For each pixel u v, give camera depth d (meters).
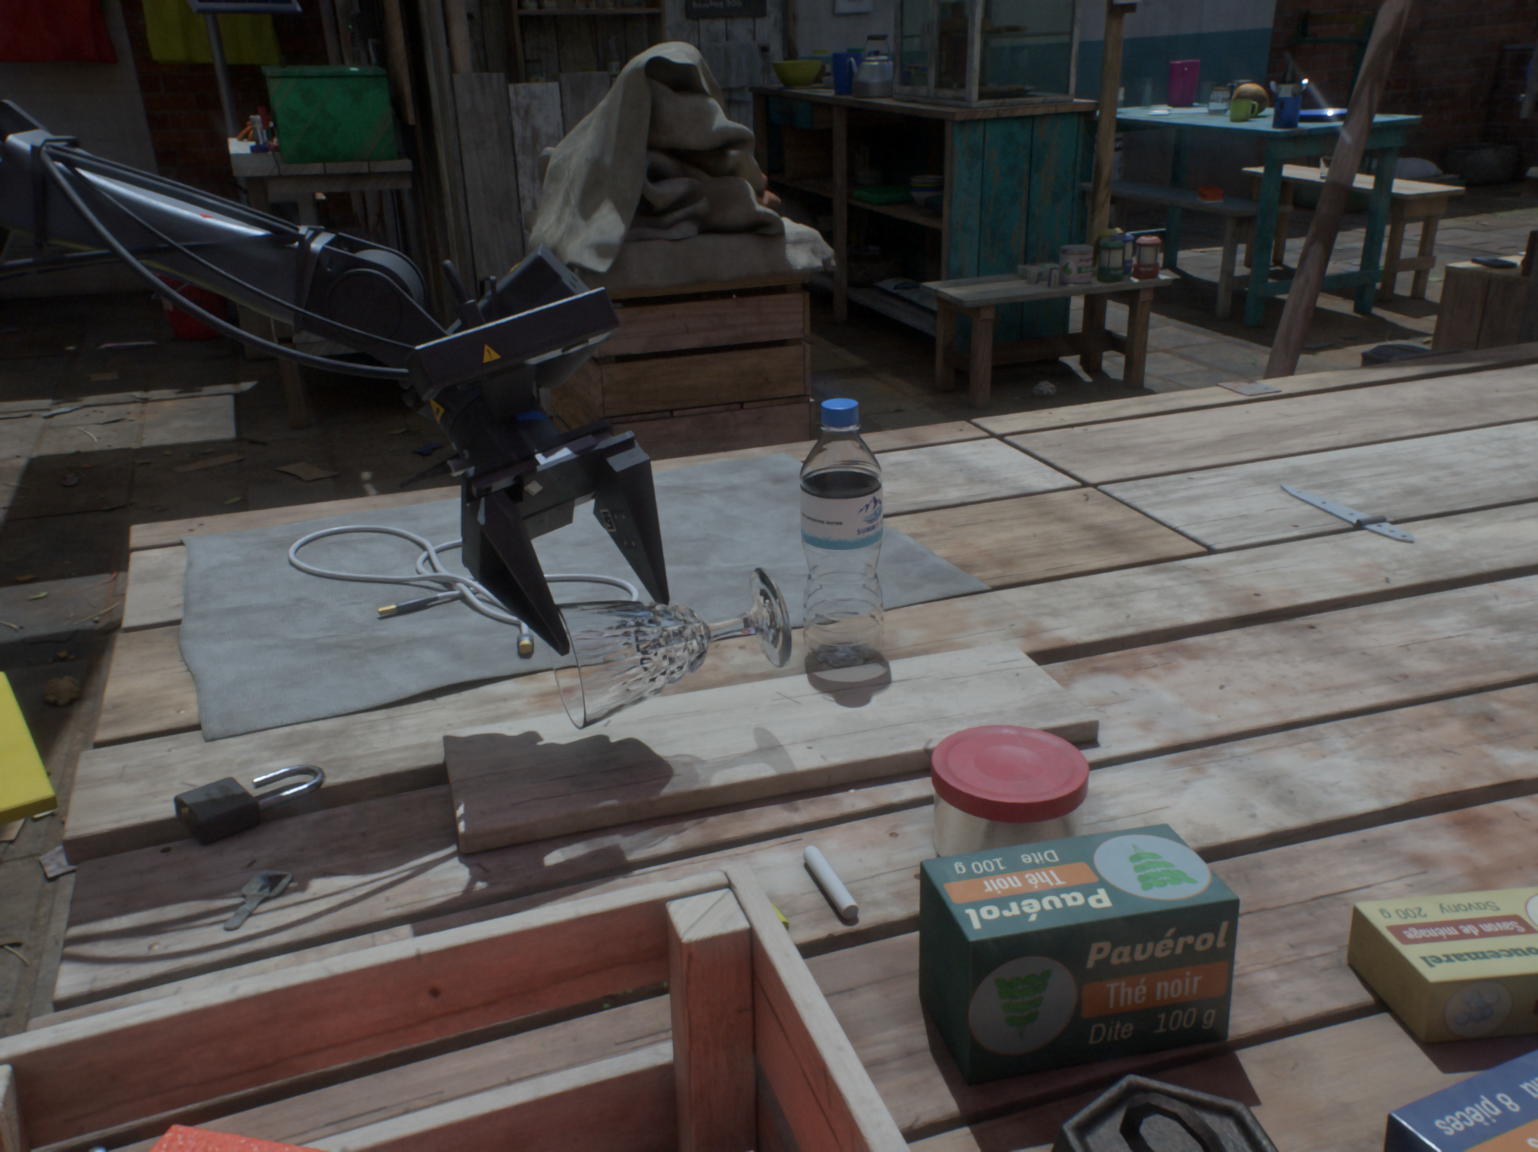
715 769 0.878
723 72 7.084
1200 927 0.645
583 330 0.830
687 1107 0.524
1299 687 1.002
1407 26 8.478
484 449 0.875
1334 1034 0.677
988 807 0.770
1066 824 0.782
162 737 0.980
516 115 4.054
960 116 4.542
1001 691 0.967
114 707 1.025
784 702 0.960
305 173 4.197
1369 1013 0.700
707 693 0.976
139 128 6.446
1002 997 0.633
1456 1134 0.562
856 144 6.253
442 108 4.074
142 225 0.814
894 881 0.792
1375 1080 0.650
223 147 6.576
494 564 0.870
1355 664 1.034
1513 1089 0.584
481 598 1.188
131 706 1.025
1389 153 5.350
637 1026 0.688
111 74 6.346
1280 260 6.626
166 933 0.773
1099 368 4.888
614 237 2.891
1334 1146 0.615
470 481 0.844
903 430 1.630
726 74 7.082
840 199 5.576
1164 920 0.639
